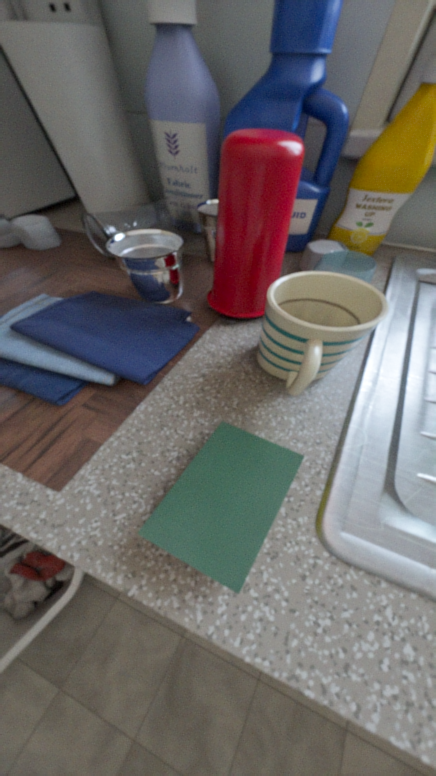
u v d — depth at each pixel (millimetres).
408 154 258
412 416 214
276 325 170
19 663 658
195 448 191
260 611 135
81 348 216
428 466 188
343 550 149
